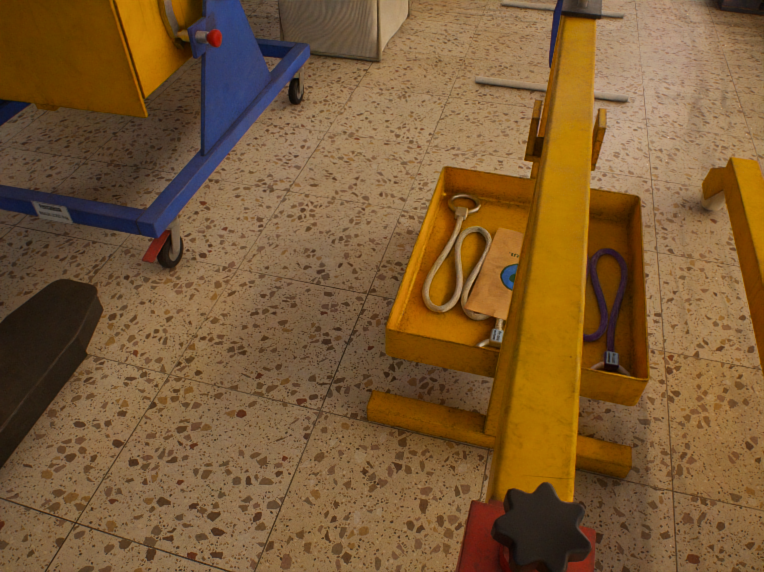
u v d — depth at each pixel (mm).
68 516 927
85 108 1262
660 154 1650
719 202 1414
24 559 879
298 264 1338
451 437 1018
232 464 993
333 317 1225
